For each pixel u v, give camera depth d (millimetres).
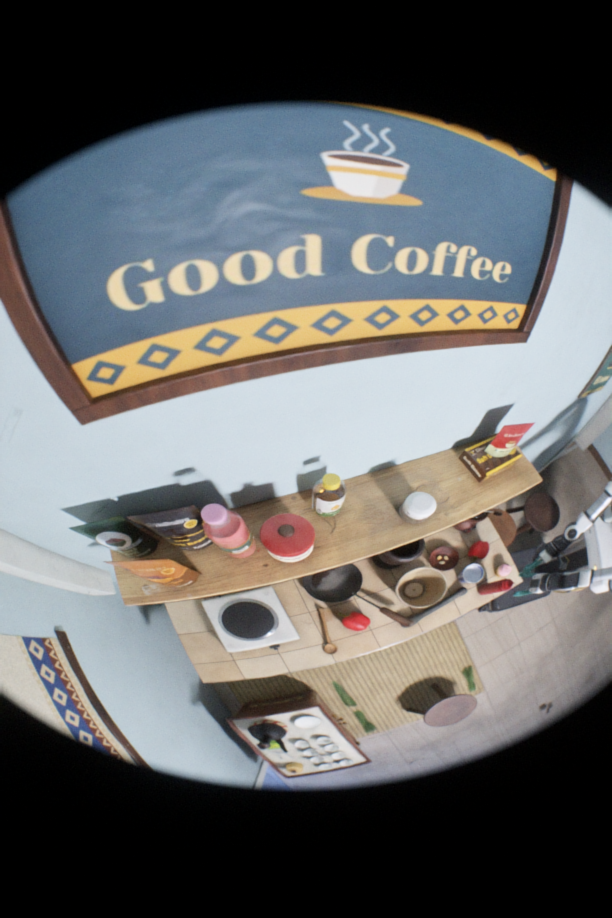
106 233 140
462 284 289
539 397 664
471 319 348
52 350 206
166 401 344
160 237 166
